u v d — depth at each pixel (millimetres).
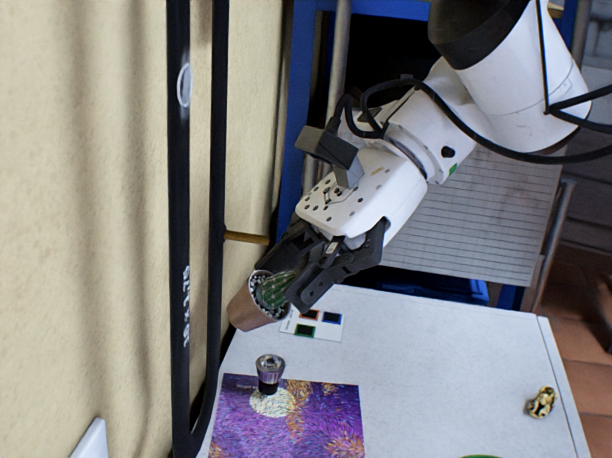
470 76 481
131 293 464
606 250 1962
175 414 400
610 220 1923
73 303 367
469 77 484
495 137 540
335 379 730
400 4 881
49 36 296
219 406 685
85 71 339
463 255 876
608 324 2244
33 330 322
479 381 719
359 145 865
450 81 555
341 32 890
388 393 704
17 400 313
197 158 590
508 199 825
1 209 278
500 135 515
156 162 478
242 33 701
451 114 525
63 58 313
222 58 390
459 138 544
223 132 414
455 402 685
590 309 2349
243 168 815
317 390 711
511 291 996
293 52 959
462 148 550
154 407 567
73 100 331
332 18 1595
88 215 371
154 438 582
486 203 837
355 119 643
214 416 670
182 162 334
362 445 626
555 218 877
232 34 655
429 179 591
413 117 549
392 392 706
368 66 1681
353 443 629
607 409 1785
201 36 545
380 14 897
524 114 473
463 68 478
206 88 585
